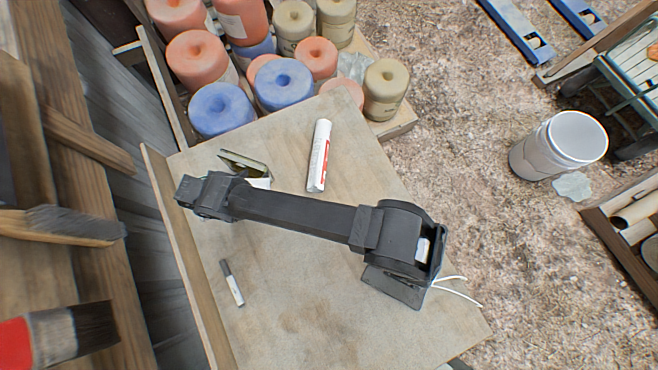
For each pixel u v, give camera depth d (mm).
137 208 985
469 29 2044
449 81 1907
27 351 217
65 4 1125
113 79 1238
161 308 837
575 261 1555
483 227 1608
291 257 715
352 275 703
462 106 1848
